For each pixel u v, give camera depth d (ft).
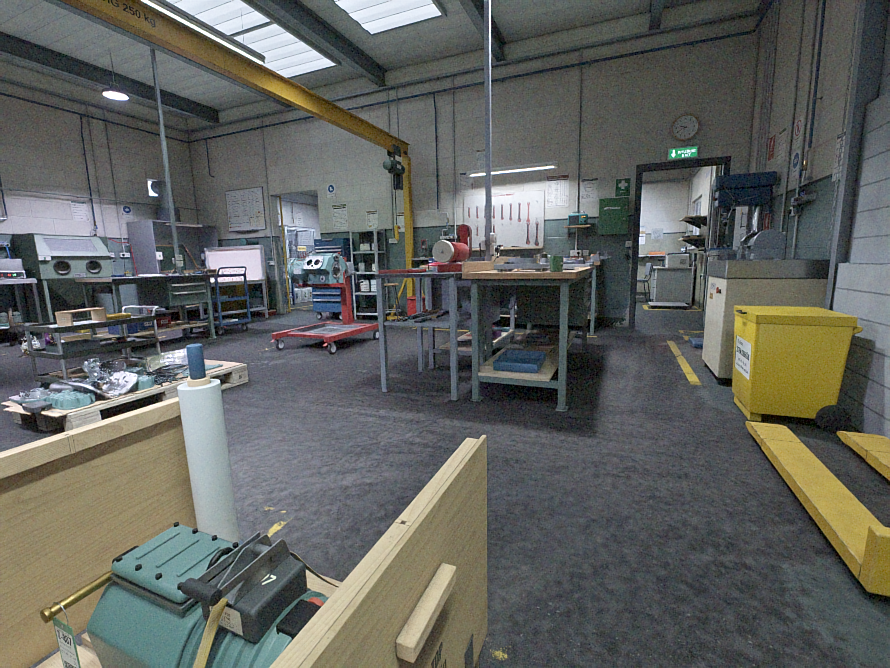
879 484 5.375
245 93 23.014
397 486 5.660
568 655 3.163
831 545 4.271
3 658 2.516
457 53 19.188
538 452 6.570
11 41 16.627
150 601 2.308
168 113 25.561
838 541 4.009
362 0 14.888
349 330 15.037
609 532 4.596
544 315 12.337
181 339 17.764
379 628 1.465
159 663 2.110
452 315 8.837
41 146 19.949
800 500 4.870
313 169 23.453
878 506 4.904
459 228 10.114
